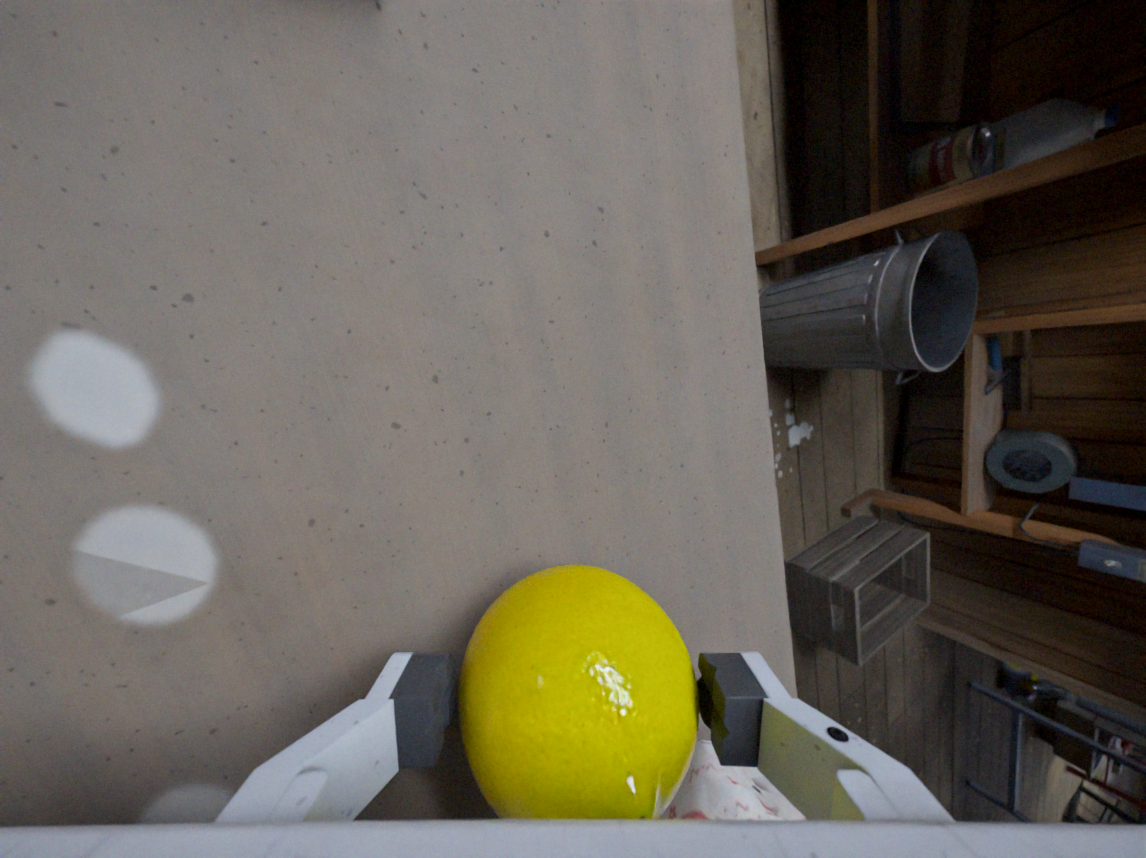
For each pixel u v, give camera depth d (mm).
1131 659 1407
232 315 96
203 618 101
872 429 1627
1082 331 1277
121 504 91
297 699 113
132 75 84
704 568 180
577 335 137
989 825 57
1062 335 1313
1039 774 3448
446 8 107
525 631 96
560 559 145
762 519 194
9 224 79
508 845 54
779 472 1395
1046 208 1264
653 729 86
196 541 98
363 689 120
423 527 122
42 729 91
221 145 91
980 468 1369
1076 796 4192
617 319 143
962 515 1381
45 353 83
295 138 97
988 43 1089
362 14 100
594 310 139
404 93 106
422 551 123
